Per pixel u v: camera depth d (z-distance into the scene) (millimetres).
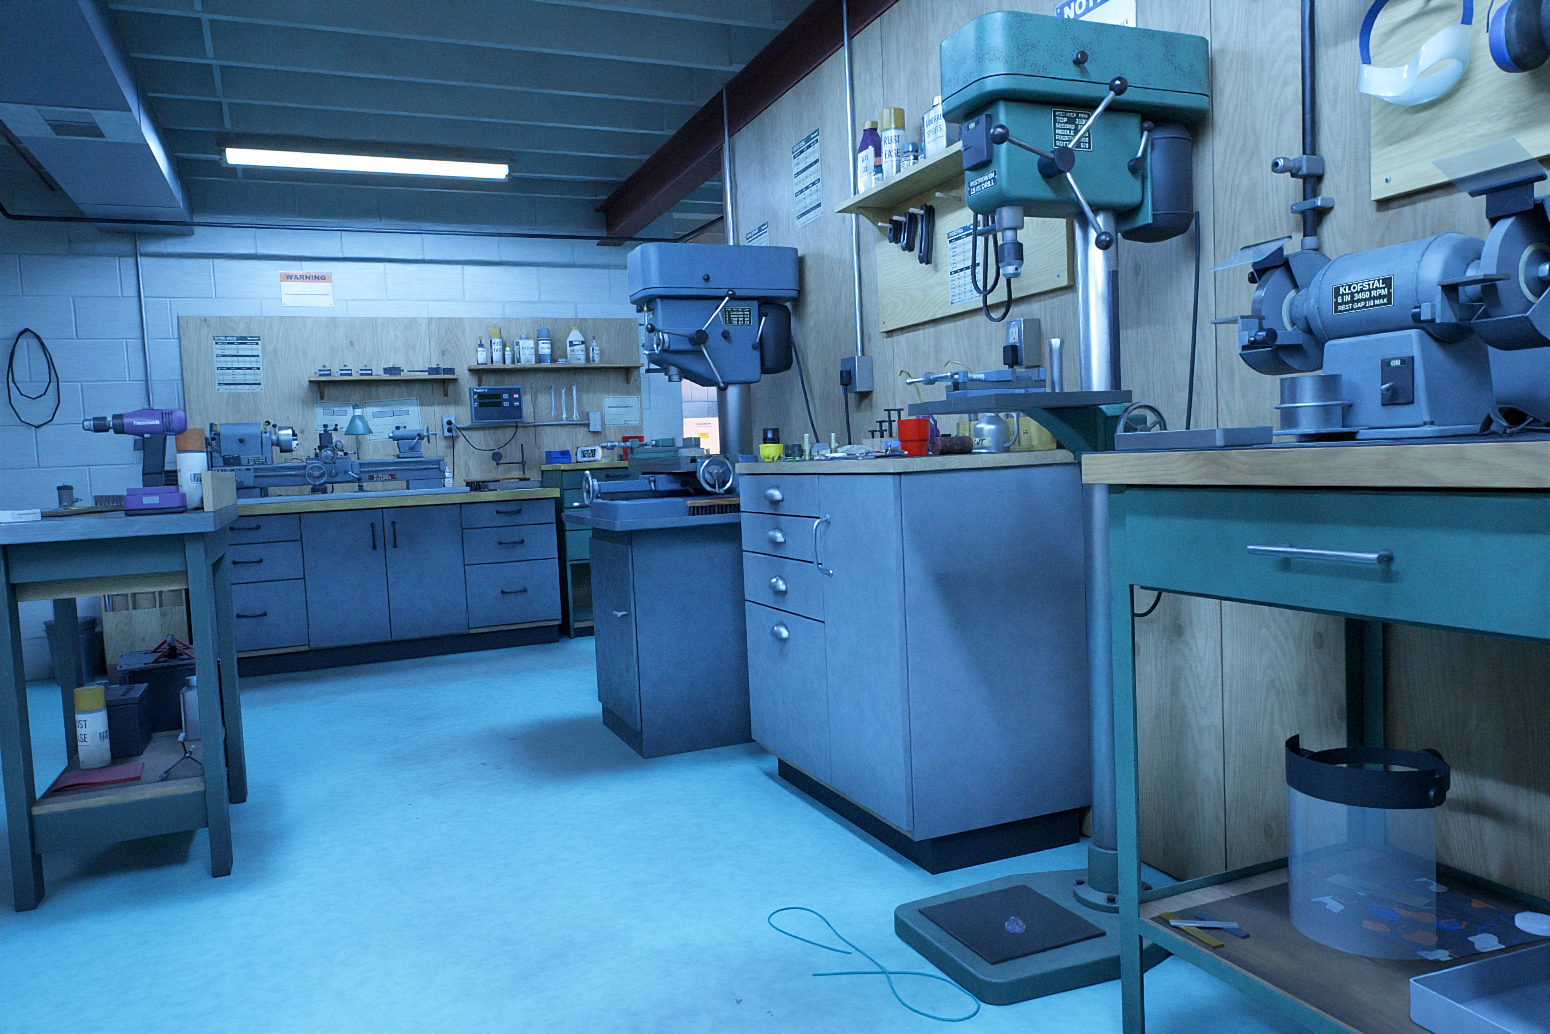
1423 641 1690
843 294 3412
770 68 3940
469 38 3641
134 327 5300
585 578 6189
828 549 2528
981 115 1844
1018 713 2370
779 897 2248
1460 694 1641
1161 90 1977
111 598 5059
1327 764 1434
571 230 6104
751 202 4047
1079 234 1973
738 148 4127
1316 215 1792
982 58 1799
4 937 2238
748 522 2987
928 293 2910
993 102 1838
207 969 2045
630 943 2067
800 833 2620
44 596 2426
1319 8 1783
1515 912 1531
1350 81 1740
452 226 5855
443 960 2034
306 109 4563
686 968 1955
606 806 2895
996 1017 1739
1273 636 1956
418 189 5535
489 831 2741
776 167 3816
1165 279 2139
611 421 6218
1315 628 1872
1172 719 2205
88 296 5224
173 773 2610
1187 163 1975
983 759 2339
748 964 1959
